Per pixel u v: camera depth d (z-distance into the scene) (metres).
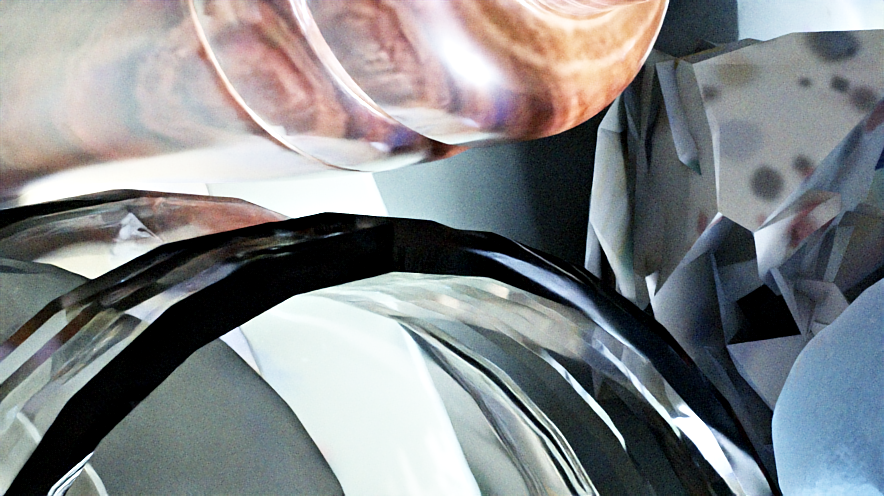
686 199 0.227
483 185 0.252
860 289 0.245
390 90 0.137
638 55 0.145
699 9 0.284
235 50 0.144
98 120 0.164
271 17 0.140
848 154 0.229
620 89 0.145
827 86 0.228
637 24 0.143
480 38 0.134
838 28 0.305
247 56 0.143
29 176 0.187
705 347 0.245
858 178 0.235
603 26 0.141
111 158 0.170
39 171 0.184
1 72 0.174
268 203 0.215
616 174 0.236
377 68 0.136
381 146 0.147
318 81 0.142
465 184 0.250
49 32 0.164
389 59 0.135
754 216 0.220
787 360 0.238
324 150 0.149
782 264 0.228
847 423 0.101
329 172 0.155
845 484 0.101
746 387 0.250
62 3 0.162
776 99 0.227
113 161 0.170
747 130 0.225
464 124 0.139
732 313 0.242
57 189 0.212
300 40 0.141
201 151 0.158
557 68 0.138
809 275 0.231
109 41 0.156
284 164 0.155
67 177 0.183
